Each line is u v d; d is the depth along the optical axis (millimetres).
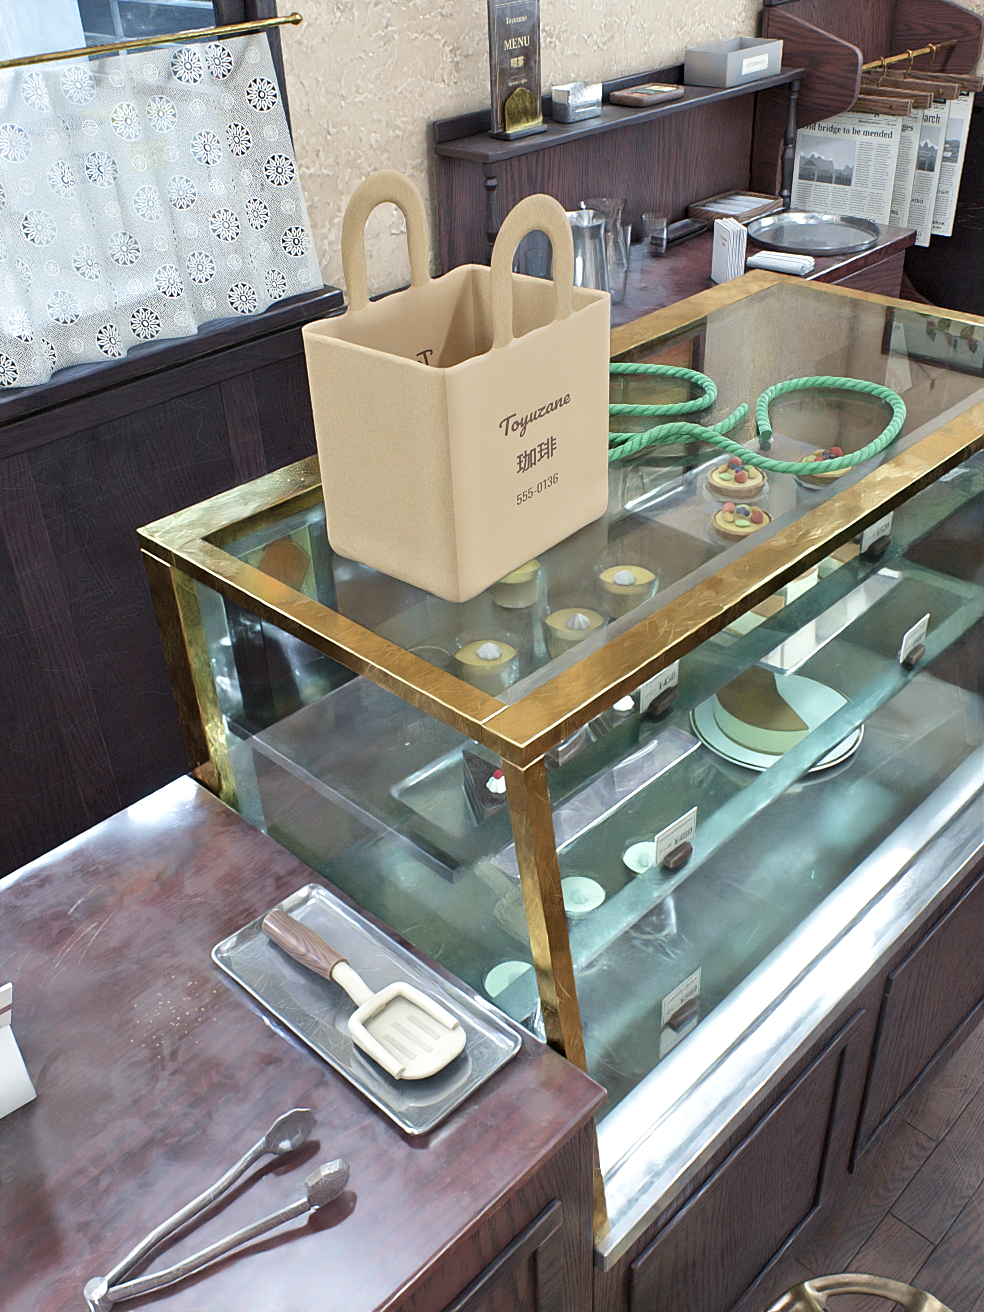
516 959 1379
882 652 2941
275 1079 972
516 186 2528
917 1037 1674
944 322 1524
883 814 1553
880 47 3300
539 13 2308
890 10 3270
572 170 2629
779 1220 1509
